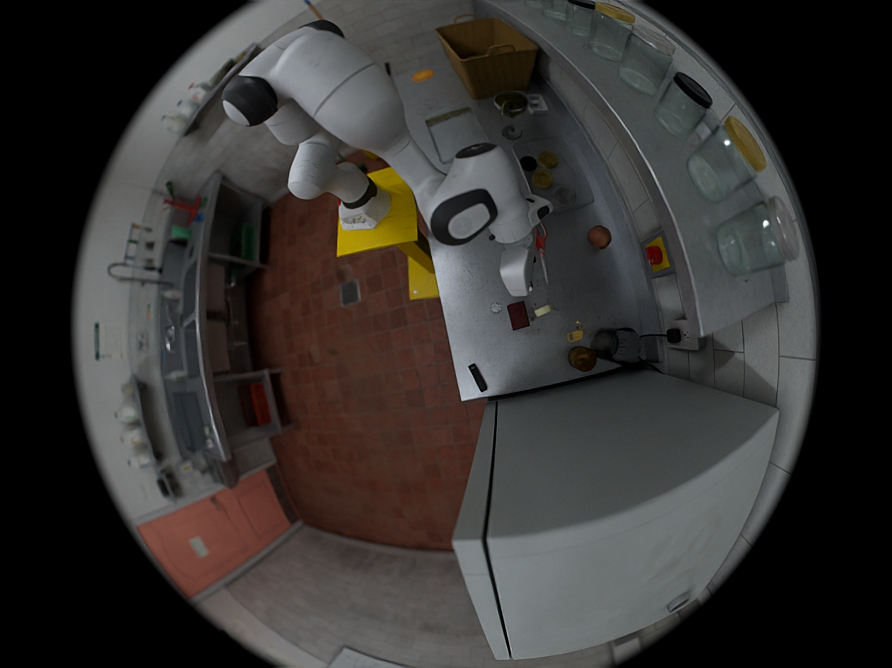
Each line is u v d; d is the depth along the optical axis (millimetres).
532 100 663
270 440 2154
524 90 680
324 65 136
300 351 2005
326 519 1980
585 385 647
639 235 529
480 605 197
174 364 1230
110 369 513
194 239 1313
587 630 141
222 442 1176
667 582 117
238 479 1419
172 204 1083
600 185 622
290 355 2039
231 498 1377
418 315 1730
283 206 2133
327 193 1972
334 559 1539
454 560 1528
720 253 159
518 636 174
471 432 1628
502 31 525
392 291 1781
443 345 1683
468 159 293
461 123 750
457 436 1651
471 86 654
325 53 126
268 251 2164
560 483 264
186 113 492
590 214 648
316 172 445
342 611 885
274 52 118
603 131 482
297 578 1160
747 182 81
